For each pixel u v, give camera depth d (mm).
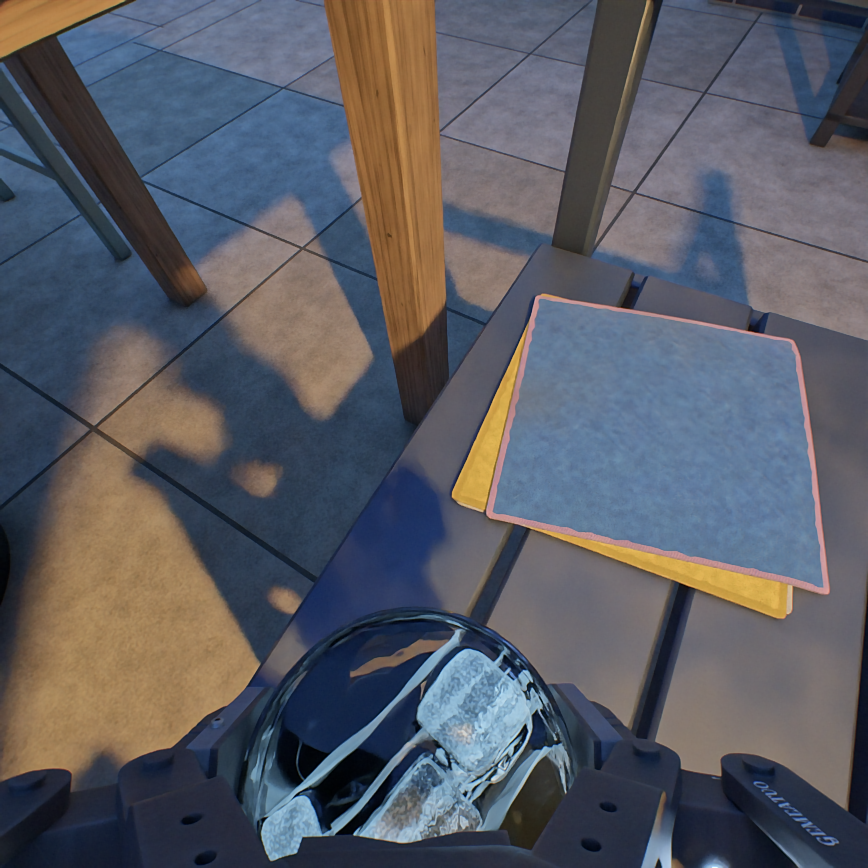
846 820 71
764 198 1164
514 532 748
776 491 290
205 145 1363
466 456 316
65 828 76
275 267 1084
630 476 298
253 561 736
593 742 98
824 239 1081
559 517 285
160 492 801
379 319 990
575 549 282
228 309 1019
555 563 278
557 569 276
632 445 309
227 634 682
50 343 983
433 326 641
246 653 668
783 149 1269
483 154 1299
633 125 1354
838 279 1014
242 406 887
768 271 1033
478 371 352
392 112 395
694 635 256
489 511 289
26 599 715
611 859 56
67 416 887
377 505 300
